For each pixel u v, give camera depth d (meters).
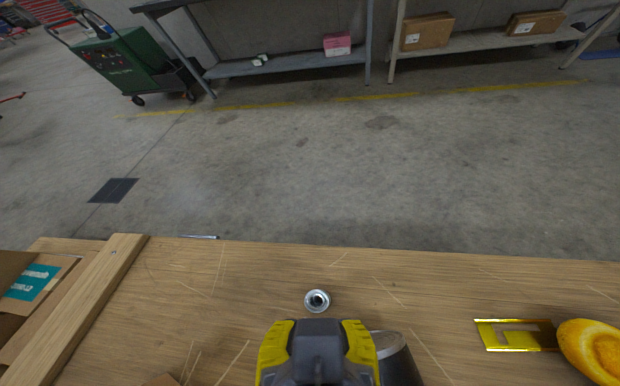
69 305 0.332
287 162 1.486
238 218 1.243
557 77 1.641
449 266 0.302
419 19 1.665
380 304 0.285
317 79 2.226
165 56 2.227
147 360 0.284
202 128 1.945
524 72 1.749
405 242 1.009
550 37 1.586
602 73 1.590
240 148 1.669
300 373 0.087
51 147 2.148
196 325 0.302
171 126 2.054
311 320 0.111
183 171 1.593
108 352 0.297
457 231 1.006
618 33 1.869
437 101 1.675
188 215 1.314
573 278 0.272
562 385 0.217
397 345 0.196
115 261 0.370
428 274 0.299
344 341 0.147
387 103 1.759
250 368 0.263
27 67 4.695
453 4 1.772
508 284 0.278
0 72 4.784
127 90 2.251
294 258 0.343
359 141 1.513
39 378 0.275
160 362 0.280
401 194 1.181
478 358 0.238
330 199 1.231
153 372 0.275
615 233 0.901
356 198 1.209
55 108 2.831
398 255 0.322
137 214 1.384
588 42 1.503
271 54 2.246
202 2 1.900
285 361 0.111
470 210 1.062
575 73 1.639
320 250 0.345
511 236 0.956
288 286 0.317
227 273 0.344
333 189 1.275
